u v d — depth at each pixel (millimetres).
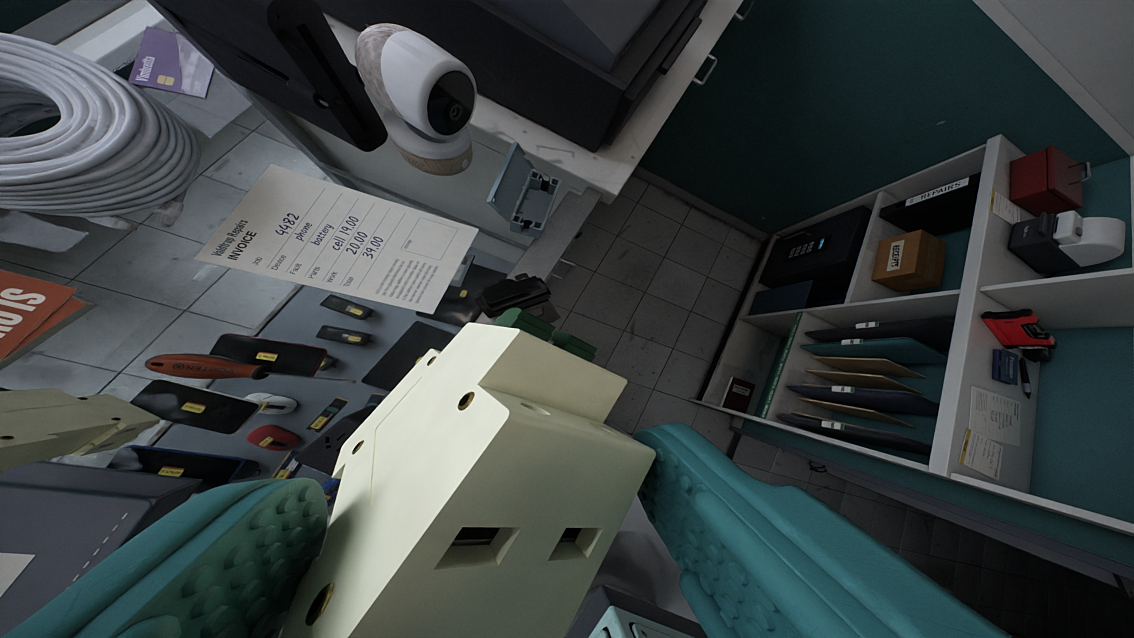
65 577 194
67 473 214
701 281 1580
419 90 214
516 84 329
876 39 774
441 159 299
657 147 1333
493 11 266
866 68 838
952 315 869
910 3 697
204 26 214
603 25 268
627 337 1407
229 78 275
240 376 246
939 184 1081
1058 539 619
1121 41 657
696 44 484
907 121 932
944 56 766
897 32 750
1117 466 609
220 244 267
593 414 69
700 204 1605
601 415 71
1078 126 817
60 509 198
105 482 215
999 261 779
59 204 219
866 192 1224
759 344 1503
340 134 288
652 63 330
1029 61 728
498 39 287
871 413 893
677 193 1577
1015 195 834
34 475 205
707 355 1527
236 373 244
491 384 54
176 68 275
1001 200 826
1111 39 658
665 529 55
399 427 66
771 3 770
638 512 337
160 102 249
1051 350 768
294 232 285
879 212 1146
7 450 169
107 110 216
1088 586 2281
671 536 53
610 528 50
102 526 202
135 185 231
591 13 261
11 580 188
